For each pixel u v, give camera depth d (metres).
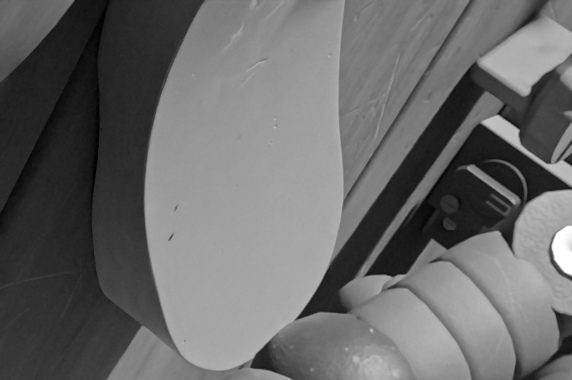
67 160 0.348
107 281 0.402
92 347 0.440
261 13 0.335
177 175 0.358
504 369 0.173
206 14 0.301
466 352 0.171
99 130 0.347
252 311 0.417
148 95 0.322
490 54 0.565
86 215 0.377
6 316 0.378
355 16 0.436
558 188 0.616
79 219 0.375
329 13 0.369
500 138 0.624
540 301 0.174
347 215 0.563
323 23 0.370
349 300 0.221
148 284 0.382
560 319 0.176
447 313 0.172
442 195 0.639
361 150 0.525
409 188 0.609
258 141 0.381
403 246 0.665
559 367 0.185
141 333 0.466
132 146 0.340
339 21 0.377
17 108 0.314
